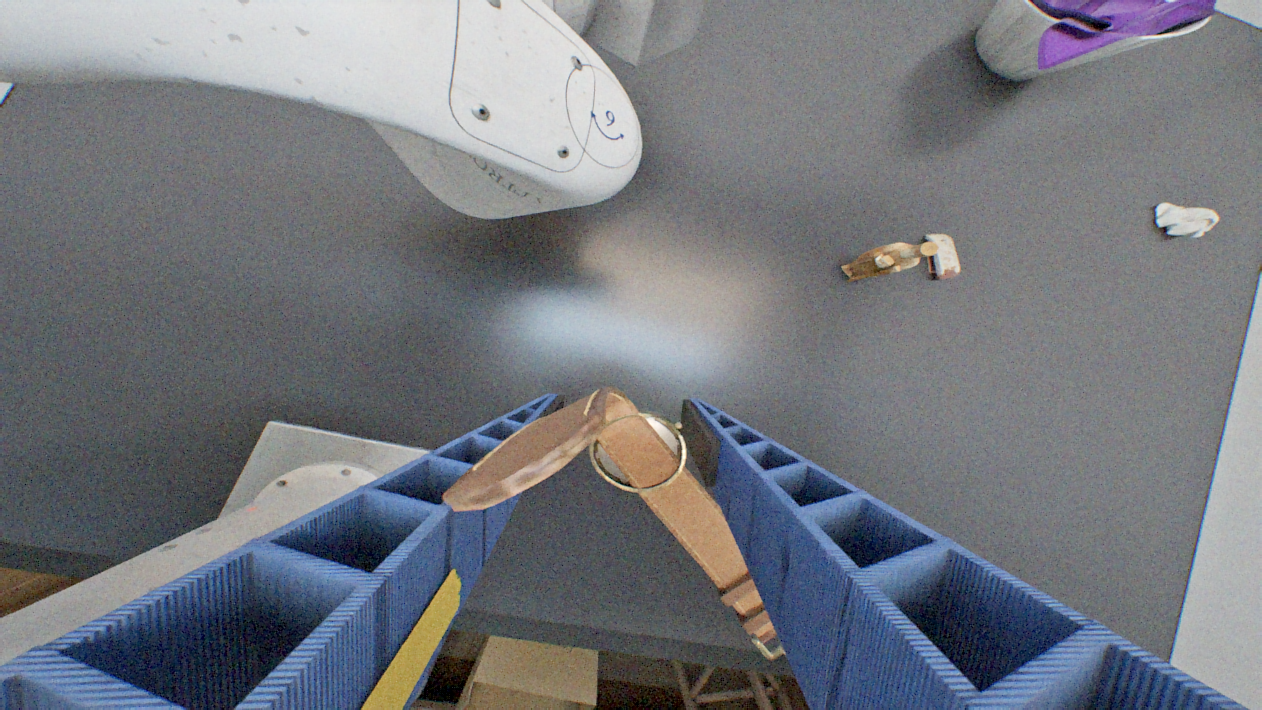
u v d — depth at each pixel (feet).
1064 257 1.412
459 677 3.520
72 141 1.015
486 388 1.115
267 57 0.245
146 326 1.012
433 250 1.119
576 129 0.392
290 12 0.233
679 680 3.264
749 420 1.215
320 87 0.264
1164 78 1.529
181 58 0.240
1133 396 1.415
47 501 0.960
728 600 0.282
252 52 0.242
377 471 1.030
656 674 3.751
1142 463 1.402
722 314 1.224
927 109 1.373
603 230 1.190
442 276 1.118
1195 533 1.414
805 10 1.332
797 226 1.278
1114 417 1.398
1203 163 1.529
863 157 1.327
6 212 0.986
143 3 0.215
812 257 1.278
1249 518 1.330
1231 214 1.532
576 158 0.412
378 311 1.089
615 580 1.130
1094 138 1.464
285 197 1.076
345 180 1.099
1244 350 1.491
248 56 0.243
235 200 1.058
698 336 1.209
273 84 0.259
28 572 2.287
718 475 0.214
